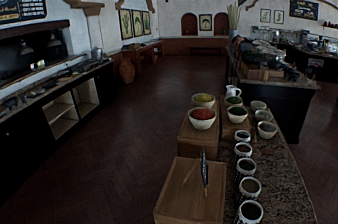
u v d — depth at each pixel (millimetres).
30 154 1882
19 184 1652
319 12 5611
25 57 4880
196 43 8114
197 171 546
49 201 1525
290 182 625
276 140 891
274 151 808
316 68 4740
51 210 1428
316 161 1752
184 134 719
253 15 6741
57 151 2315
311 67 4894
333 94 3561
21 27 1972
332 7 5236
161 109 3343
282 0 5986
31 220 1280
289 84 1737
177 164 582
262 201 574
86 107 3382
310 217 460
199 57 7885
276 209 530
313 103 3172
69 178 1850
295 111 1924
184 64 6675
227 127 911
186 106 3392
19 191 1587
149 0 6500
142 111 3319
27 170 1807
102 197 1629
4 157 1483
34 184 1717
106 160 2144
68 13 2914
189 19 7812
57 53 5359
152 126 2823
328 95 3516
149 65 6363
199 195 462
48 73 2713
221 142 929
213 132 717
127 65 4657
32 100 1867
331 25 5546
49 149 2210
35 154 1959
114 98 3967
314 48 4347
